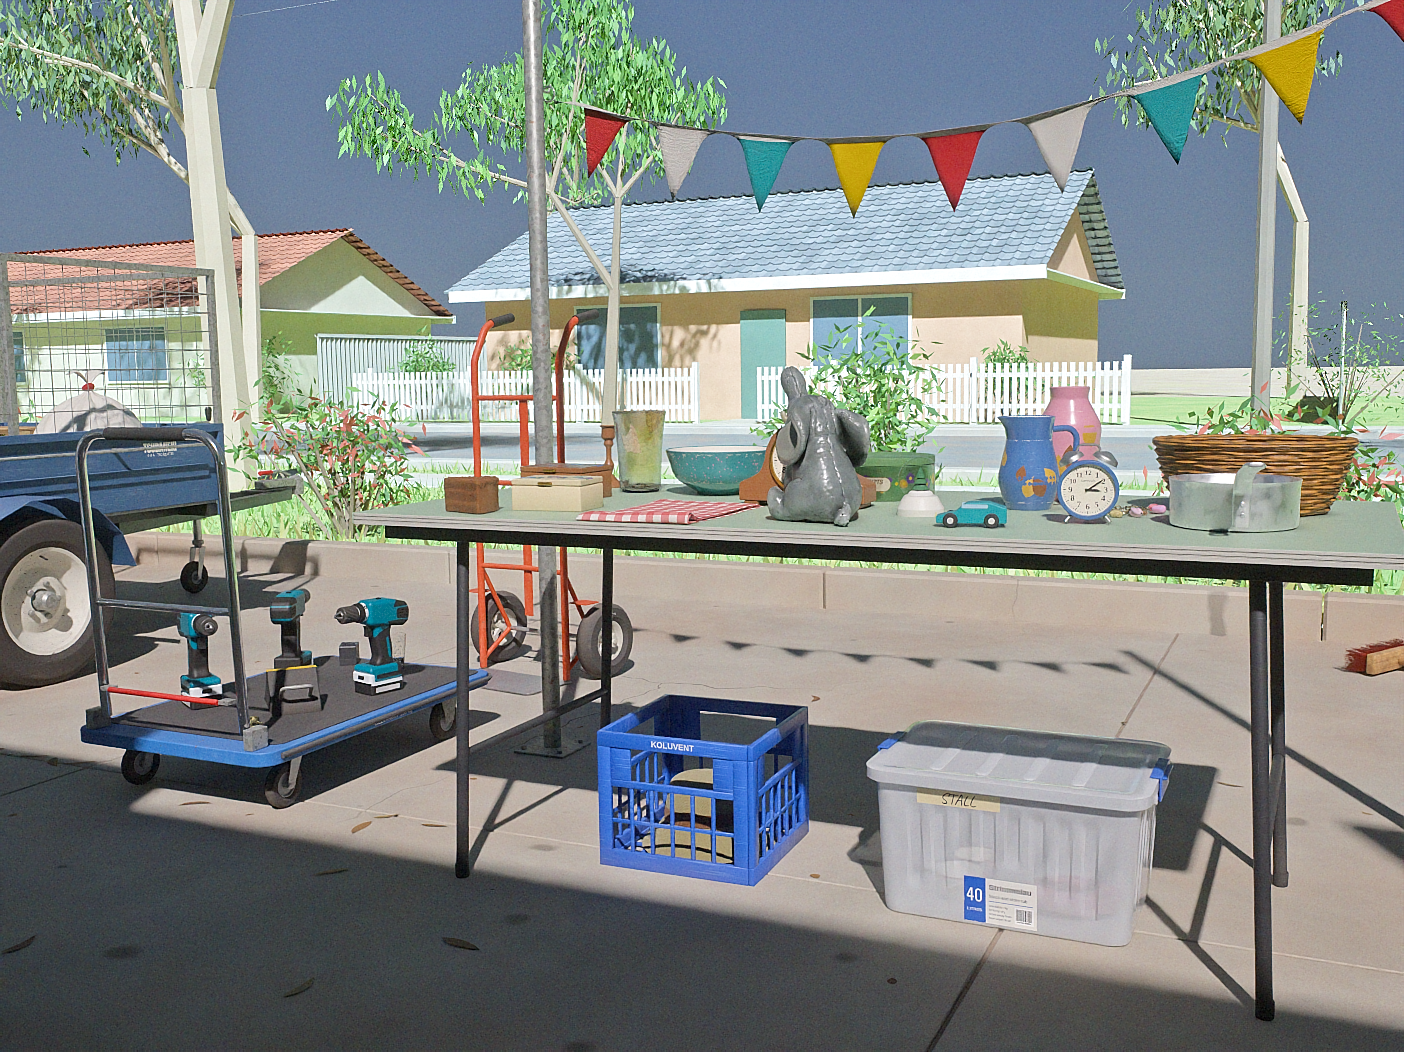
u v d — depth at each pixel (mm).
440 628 5362
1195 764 3404
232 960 2353
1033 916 2397
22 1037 2090
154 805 3209
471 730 3834
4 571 4289
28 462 4585
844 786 3271
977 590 5376
